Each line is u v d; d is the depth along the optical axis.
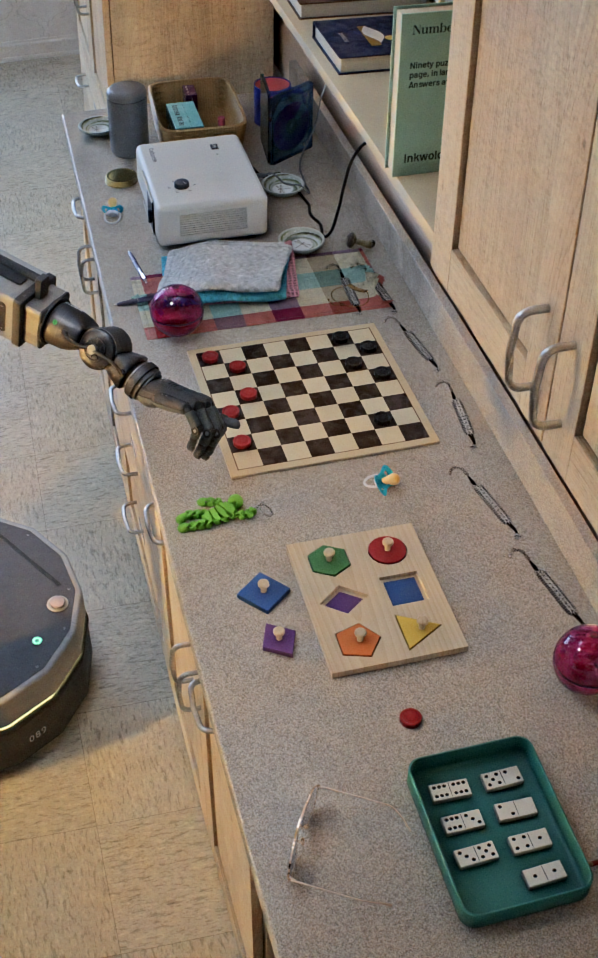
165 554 2.368
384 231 2.572
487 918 1.430
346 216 2.687
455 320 2.259
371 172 2.766
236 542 1.932
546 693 1.720
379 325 2.379
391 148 1.668
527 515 1.992
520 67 1.195
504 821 1.552
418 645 1.768
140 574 3.105
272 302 2.427
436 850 1.503
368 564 1.886
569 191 1.123
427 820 1.523
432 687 1.726
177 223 2.521
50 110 5.080
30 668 2.549
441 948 1.424
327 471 2.061
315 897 1.474
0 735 2.530
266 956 1.968
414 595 1.849
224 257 2.471
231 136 2.735
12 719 2.527
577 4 1.053
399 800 1.584
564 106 1.101
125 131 2.817
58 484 3.347
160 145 2.697
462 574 1.891
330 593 1.842
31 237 4.305
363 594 1.843
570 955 1.417
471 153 1.362
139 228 2.633
